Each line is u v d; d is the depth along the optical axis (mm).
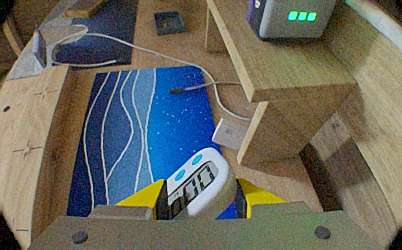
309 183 298
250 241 69
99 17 579
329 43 224
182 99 383
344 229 70
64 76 358
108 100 371
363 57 181
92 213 90
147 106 368
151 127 340
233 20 249
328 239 66
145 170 293
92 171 286
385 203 214
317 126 250
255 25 204
